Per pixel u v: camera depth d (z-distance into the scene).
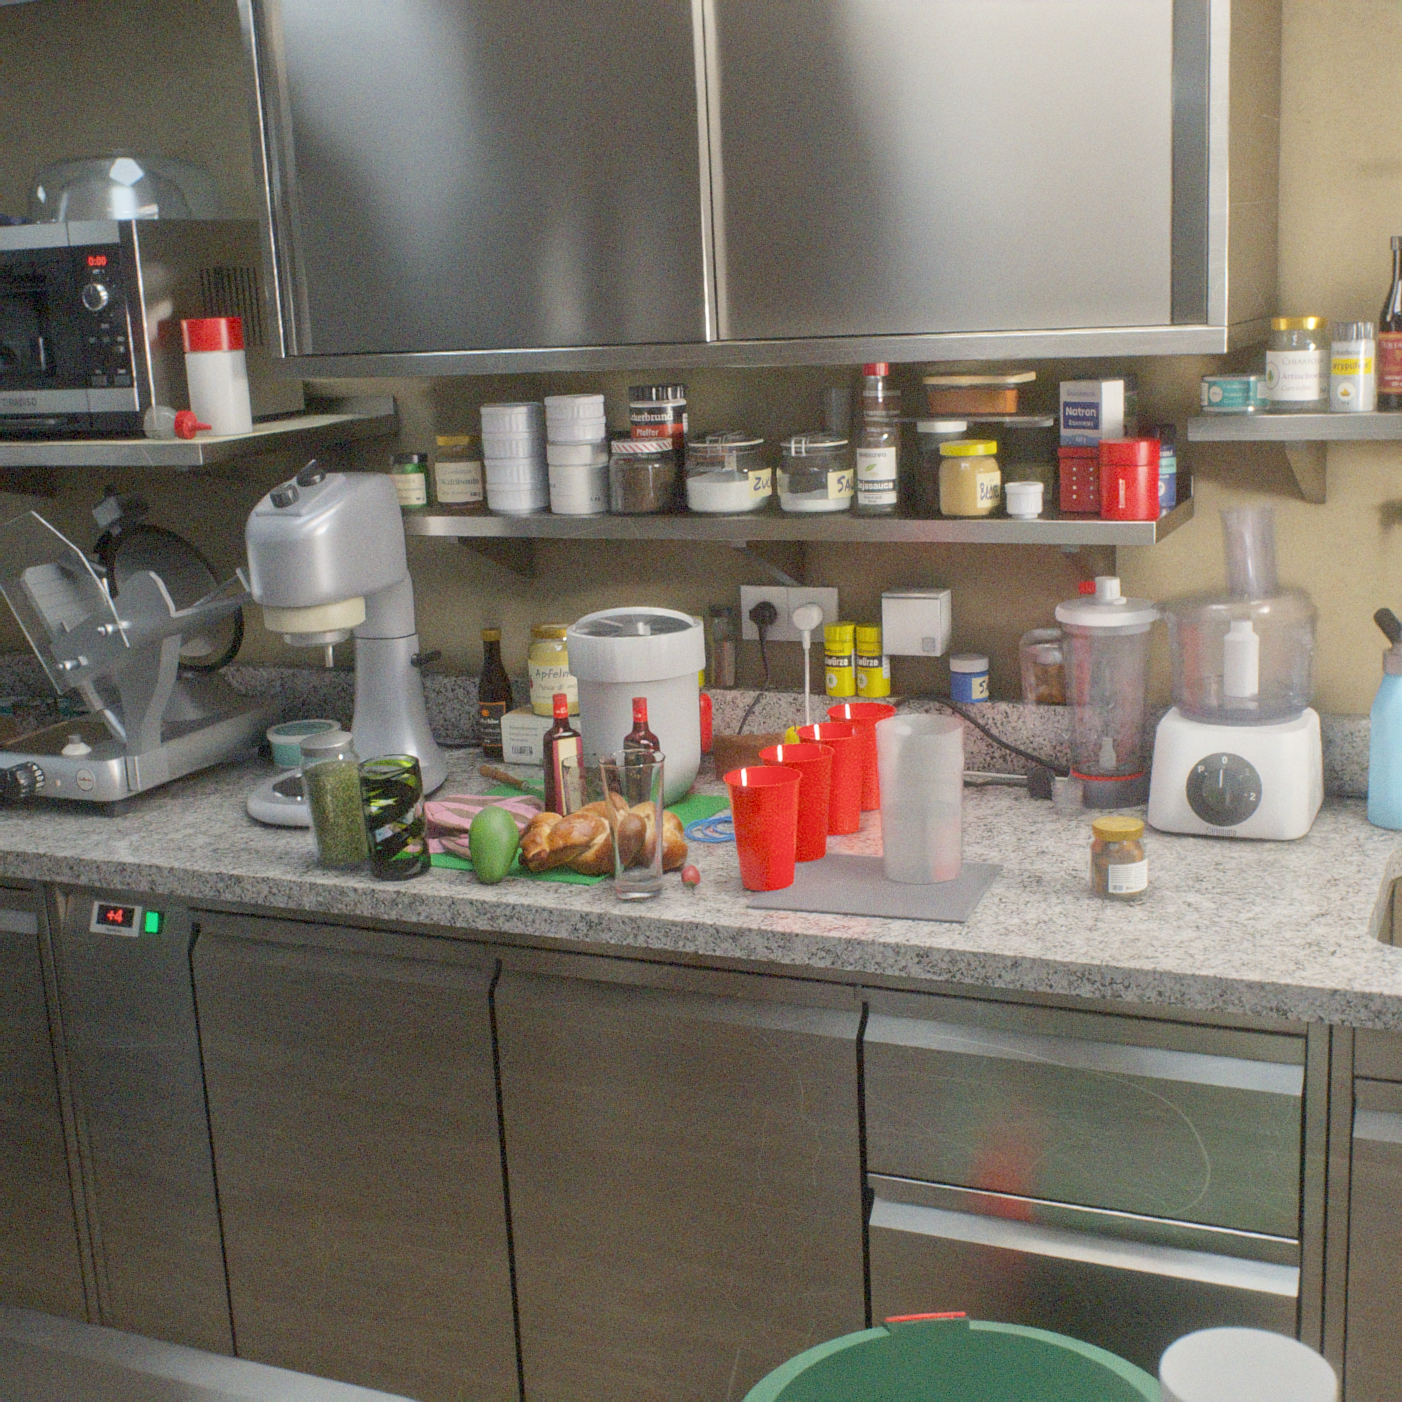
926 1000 2.125
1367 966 1.942
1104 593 2.524
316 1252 2.591
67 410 2.765
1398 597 2.509
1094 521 2.383
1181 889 2.207
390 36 2.496
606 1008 2.305
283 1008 2.518
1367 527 2.506
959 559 2.748
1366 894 2.159
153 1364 1.320
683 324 2.415
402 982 2.426
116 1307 2.778
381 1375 2.591
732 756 2.756
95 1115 2.708
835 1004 2.201
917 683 2.817
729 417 2.847
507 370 2.531
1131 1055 2.055
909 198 2.289
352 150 2.558
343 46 2.528
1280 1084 1.984
